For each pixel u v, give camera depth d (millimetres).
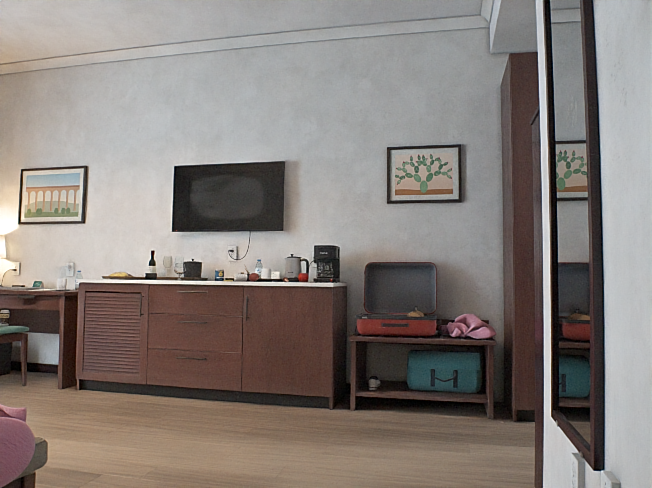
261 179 4202
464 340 3324
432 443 2784
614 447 1091
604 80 1162
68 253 4637
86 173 4642
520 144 3296
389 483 2222
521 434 2946
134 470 2314
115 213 4558
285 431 2982
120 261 4515
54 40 4398
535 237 2212
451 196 3930
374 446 2728
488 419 3276
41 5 3809
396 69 4100
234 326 3658
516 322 3229
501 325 3800
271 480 2240
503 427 3092
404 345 3942
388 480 2256
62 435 2792
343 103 4175
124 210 4541
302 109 4247
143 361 3793
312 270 4137
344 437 2882
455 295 3886
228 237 4310
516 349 3218
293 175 4225
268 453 2595
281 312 3591
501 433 2968
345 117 4163
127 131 4589
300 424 3134
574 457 1354
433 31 4054
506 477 2288
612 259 1121
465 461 2500
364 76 4152
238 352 3639
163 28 4202
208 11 3929
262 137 4305
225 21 4087
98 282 3905
